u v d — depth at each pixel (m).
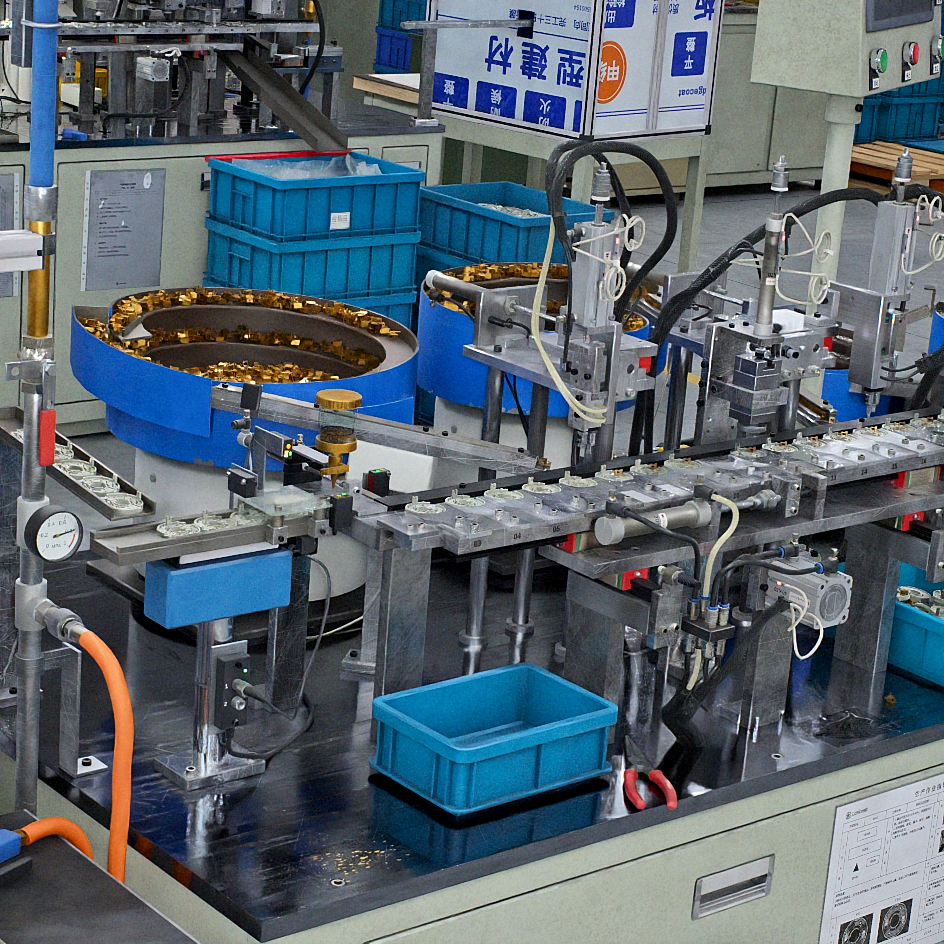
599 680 2.396
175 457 2.578
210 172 6.018
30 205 2.054
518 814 2.240
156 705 2.424
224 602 2.207
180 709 2.419
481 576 2.644
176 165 5.946
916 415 2.774
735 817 2.370
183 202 5.990
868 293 2.631
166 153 5.918
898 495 2.617
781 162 2.480
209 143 5.991
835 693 2.606
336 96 6.389
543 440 2.655
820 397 2.976
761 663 2.469
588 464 2.482
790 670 2.664
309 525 2.239
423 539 2.220
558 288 3.090
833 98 2.860
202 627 2.224
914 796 2.557
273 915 2.008
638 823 2.271
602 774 2.345
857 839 2.511
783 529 2.473
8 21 5.813
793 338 2.603
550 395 2.842
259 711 2.430
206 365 2.872
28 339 2.088
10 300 5.750
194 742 2.262
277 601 2.248
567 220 6.091
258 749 2.338
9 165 5.659
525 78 6.546
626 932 2.311
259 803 2.219
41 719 2.367
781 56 2.738
